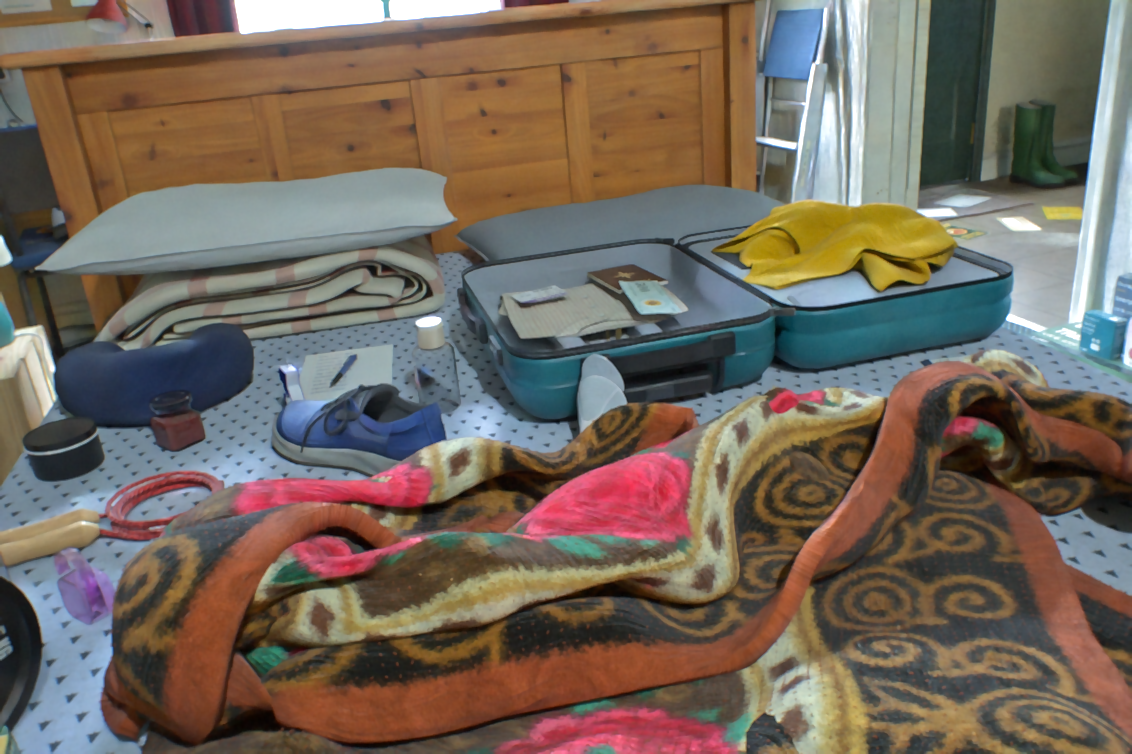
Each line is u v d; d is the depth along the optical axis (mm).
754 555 855
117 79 1897
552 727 694
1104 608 778
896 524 864
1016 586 807
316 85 2005
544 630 706
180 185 2009
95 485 1177
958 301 1313
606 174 2264
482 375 1423
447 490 903
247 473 1176
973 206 4101
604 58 2154
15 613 756
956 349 1368
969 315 1327
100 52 1818
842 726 596
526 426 1240
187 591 653
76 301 3330
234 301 1650
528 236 1812
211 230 1572
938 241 1378
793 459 921
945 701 624
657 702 703
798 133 3493
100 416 1313
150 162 1977
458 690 685
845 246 1434
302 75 1991
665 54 2199
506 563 696
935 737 578
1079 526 919
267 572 677
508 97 2135
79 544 1021
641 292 1492
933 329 1318
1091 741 554
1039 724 569
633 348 1197
